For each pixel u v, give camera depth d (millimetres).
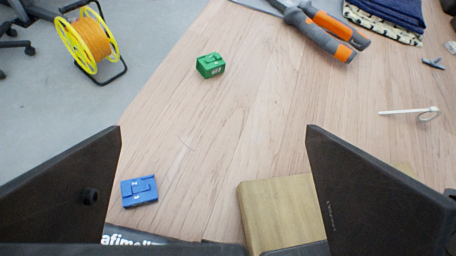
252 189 188
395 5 378
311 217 184
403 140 267
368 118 275
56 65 1309
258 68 286
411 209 51
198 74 265
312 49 325
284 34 332
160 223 180
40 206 57
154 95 240
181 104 240
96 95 1252
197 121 233
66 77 1279
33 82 1228
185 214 187
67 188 69
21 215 51
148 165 202
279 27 339
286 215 181
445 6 475
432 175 248
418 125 284
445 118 300
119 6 1665
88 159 81
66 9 984
